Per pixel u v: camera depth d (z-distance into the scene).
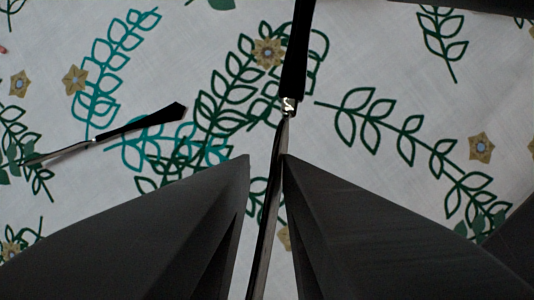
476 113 0.382
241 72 0.394
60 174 0.392
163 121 0.391
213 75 0.395
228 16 0.399
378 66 0.389
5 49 0.403
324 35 0.394
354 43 0.392
